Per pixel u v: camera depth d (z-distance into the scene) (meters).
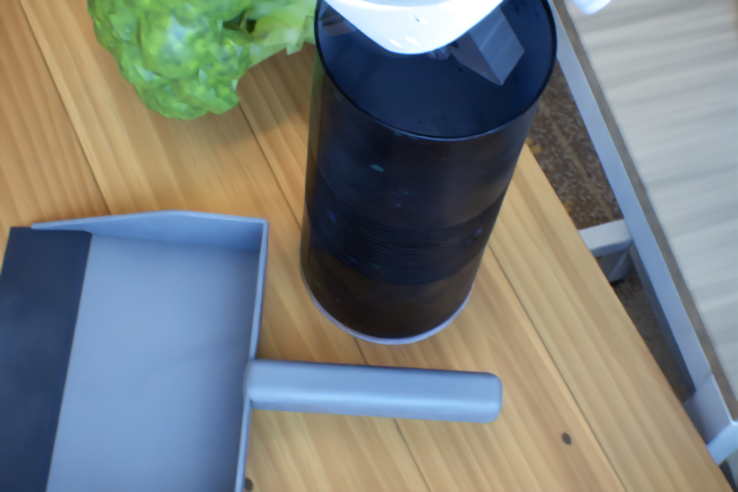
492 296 0.653
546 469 0.612
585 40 0.701
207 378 0.614
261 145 0.682
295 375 0.579
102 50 0.701
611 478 0.613
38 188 0.658
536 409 0.626
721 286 0.637
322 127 0.503
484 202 0.522
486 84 0.570
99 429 0.597
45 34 0.703
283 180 0.673
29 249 0.638
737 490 1.258
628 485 0.612
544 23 0.495
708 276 0.639
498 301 0.652
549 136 1.589
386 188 0.498
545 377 0.634
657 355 1.462
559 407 0.628
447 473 0.607
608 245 1.372
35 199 0.655
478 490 0.604
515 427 0.621
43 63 0.694
